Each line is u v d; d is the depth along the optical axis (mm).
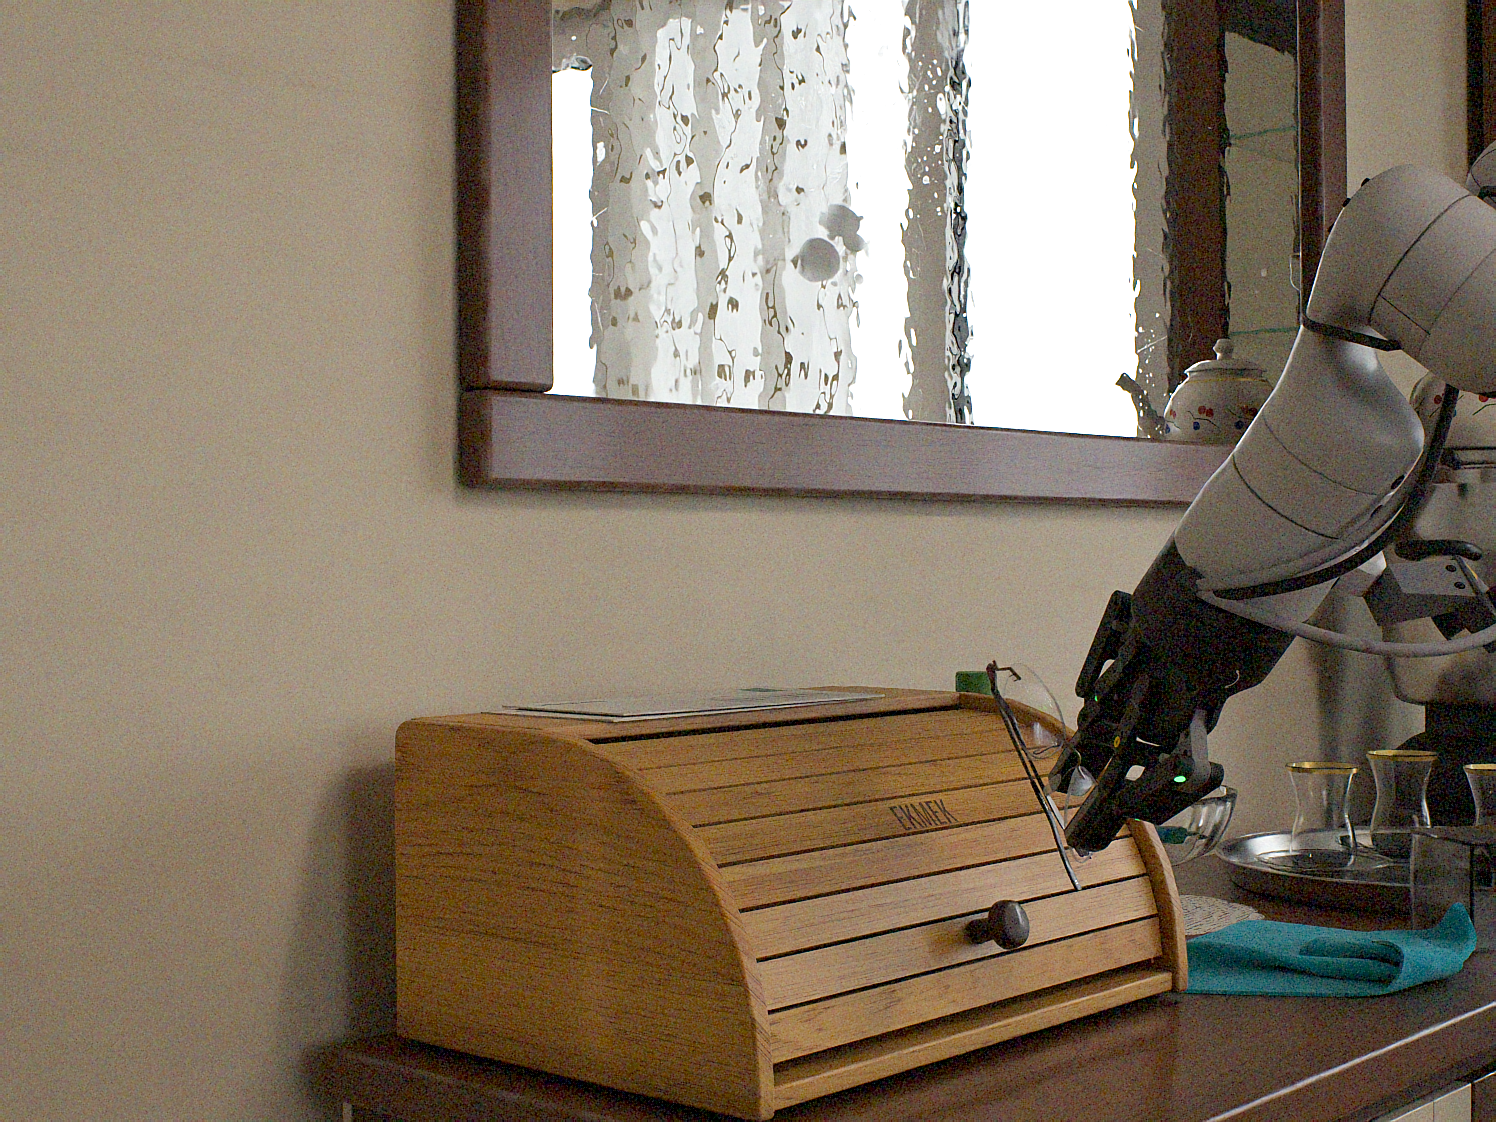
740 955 1000
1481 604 981
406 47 1252
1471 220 858
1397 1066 1164
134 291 1113
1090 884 1243
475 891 1129
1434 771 1993
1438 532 1988
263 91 1175
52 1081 1073
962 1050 1118
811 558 1528
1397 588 986
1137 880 1280
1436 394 2020
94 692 1093
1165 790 977
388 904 1237
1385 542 904
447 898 1145
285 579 1184
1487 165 917
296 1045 1187
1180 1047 1156
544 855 1092
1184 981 1284
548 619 1334
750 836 1072
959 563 1664
